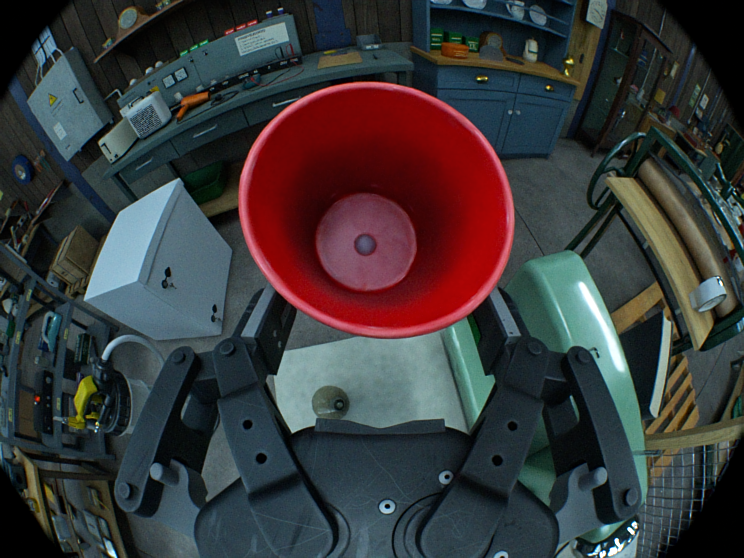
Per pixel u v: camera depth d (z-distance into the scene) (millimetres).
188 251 1110
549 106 1326
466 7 917
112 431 510
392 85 91
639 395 175
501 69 1079
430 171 131
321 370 453
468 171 108
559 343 188
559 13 770
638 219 362
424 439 50
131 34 523
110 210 1671
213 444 1017
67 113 636
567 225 1466
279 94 953
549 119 1436
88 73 585
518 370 61
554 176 1723
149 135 959
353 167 149
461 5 946
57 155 883
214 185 1490
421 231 172
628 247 1324
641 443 109
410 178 148
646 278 1177
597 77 1258
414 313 97
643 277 1186
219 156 1736
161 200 959
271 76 1009
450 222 135
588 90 1447
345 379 442
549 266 214
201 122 939
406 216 178
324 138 114
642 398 167
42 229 1236
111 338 1363
